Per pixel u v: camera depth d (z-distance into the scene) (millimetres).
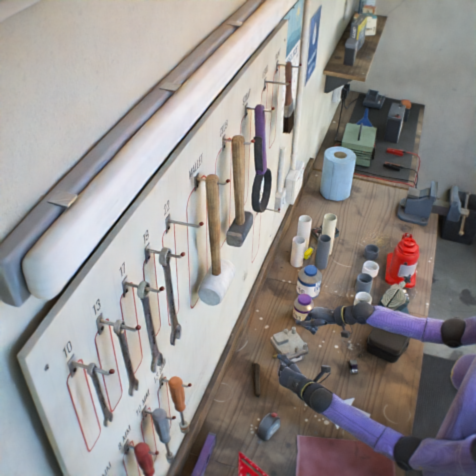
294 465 1663
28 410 775
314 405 1606
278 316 2122
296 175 2326
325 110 3020
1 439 719
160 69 956
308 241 2364
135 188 800
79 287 782
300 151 2526
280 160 2084
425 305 2180
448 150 3718
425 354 3131
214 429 1753
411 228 2538
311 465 1661
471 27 3195
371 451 1698
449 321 1716
